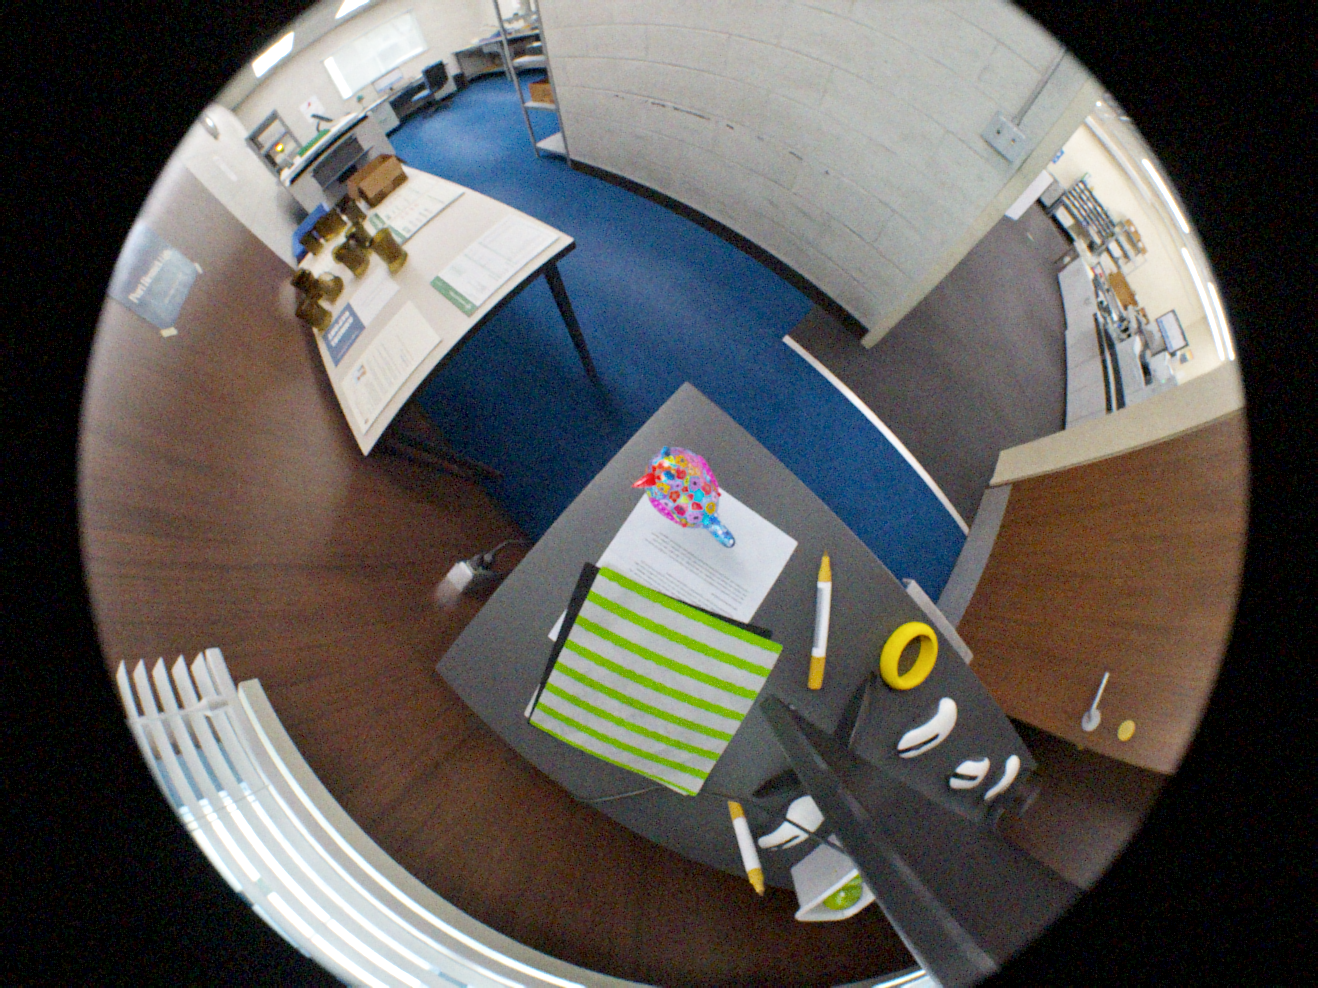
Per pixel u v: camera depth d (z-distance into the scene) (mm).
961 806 261
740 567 343
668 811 292
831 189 864
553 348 1383
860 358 1395
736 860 272
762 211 1185
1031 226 1985
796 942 142
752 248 1424
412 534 576
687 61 619
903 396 1369
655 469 262
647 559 344
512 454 1306
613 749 305
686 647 326
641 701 316
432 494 806
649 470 272
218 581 114
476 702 313
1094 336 1059
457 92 2294
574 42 627
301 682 157
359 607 314
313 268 671
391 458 723
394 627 350
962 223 583
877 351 1406
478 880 125
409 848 111
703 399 372
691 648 326
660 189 1432
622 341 1388
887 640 328
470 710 346
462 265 617
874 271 1043
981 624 862
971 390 1393
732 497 354
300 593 229
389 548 472
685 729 310
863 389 1369
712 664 323
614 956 94
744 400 1349
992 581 931
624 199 1557
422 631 397
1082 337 1238
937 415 1359
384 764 173
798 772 165
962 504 1287
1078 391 1242
